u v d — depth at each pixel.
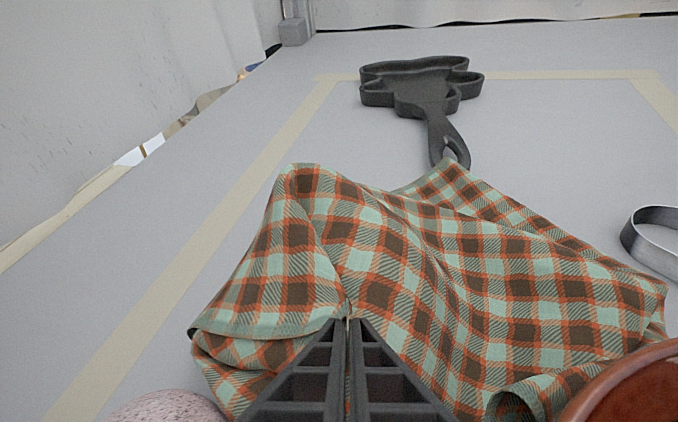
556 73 0.385
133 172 0.323
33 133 0.272
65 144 0.299
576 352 0.129
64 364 0.179
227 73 0.471
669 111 0.298
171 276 0.217
